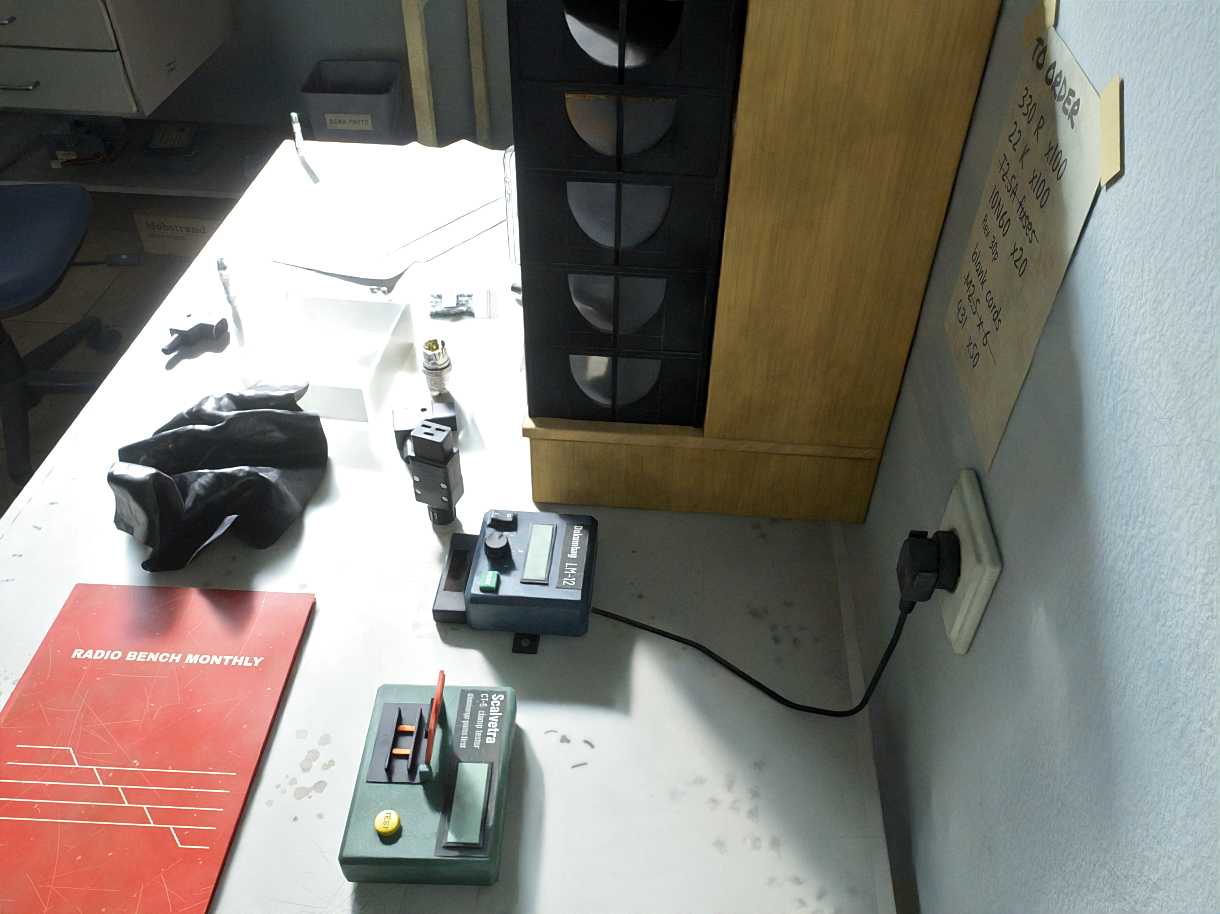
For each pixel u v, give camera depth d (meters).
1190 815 0.343
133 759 0.699
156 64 2.210
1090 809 0.419
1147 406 0.391
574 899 0.639
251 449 0.920
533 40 0.645
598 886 0.645
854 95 0.639
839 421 0.818
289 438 0.929
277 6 2.663
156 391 1.019
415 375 1.047
